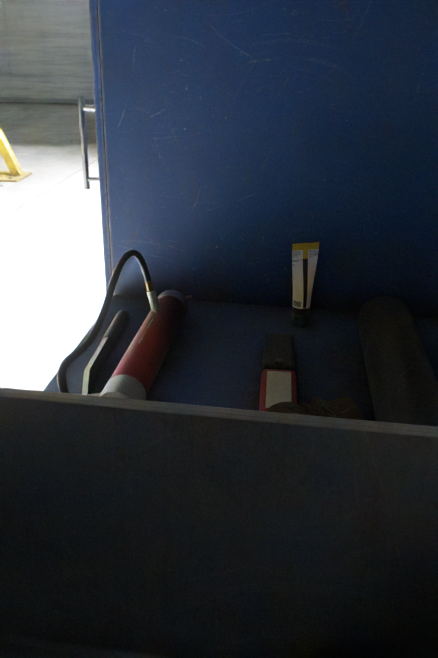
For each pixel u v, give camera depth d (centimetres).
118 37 105.7
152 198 116.7
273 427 44.2
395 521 45.5
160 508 47.9
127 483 47.5
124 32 105.3
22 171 299.5
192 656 52.9
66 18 536.3
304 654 51.2
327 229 114.7
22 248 208.4
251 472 45.7
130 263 122.8
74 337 151.2
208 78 106.6
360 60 102.2
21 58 555.4
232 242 118.2
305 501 45.9
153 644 53.0
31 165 325.4
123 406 45.3
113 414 45.6
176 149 112.4
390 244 114.2
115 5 103.7
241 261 119.5
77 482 48.1
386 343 90.3
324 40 101.7
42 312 163.6
